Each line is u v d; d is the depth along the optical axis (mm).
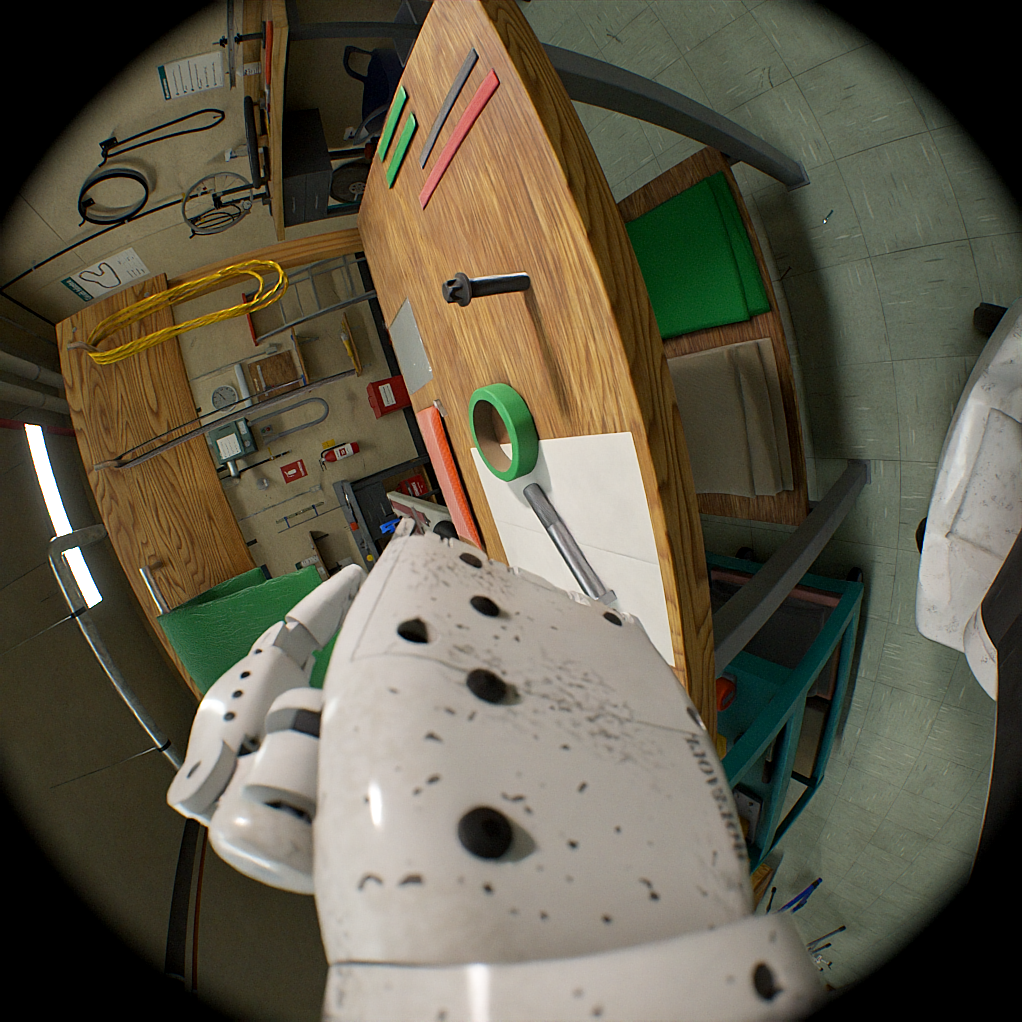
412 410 3691
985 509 331
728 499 804
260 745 54
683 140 709
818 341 710
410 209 393
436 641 53
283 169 1221
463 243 334
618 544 322
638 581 317
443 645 53
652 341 249
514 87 187
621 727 53
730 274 574
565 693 56
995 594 206
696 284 643
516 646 62
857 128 375
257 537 3105
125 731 1679
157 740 1143
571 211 214
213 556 530
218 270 485
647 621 326
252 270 480
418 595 63
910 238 421
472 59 194
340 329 3272
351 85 1211
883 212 440
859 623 832
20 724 810
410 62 251
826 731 826
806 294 683
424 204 359
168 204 1339
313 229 2513
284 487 3193
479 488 550
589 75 261
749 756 448
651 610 315
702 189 525
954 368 455
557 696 54
